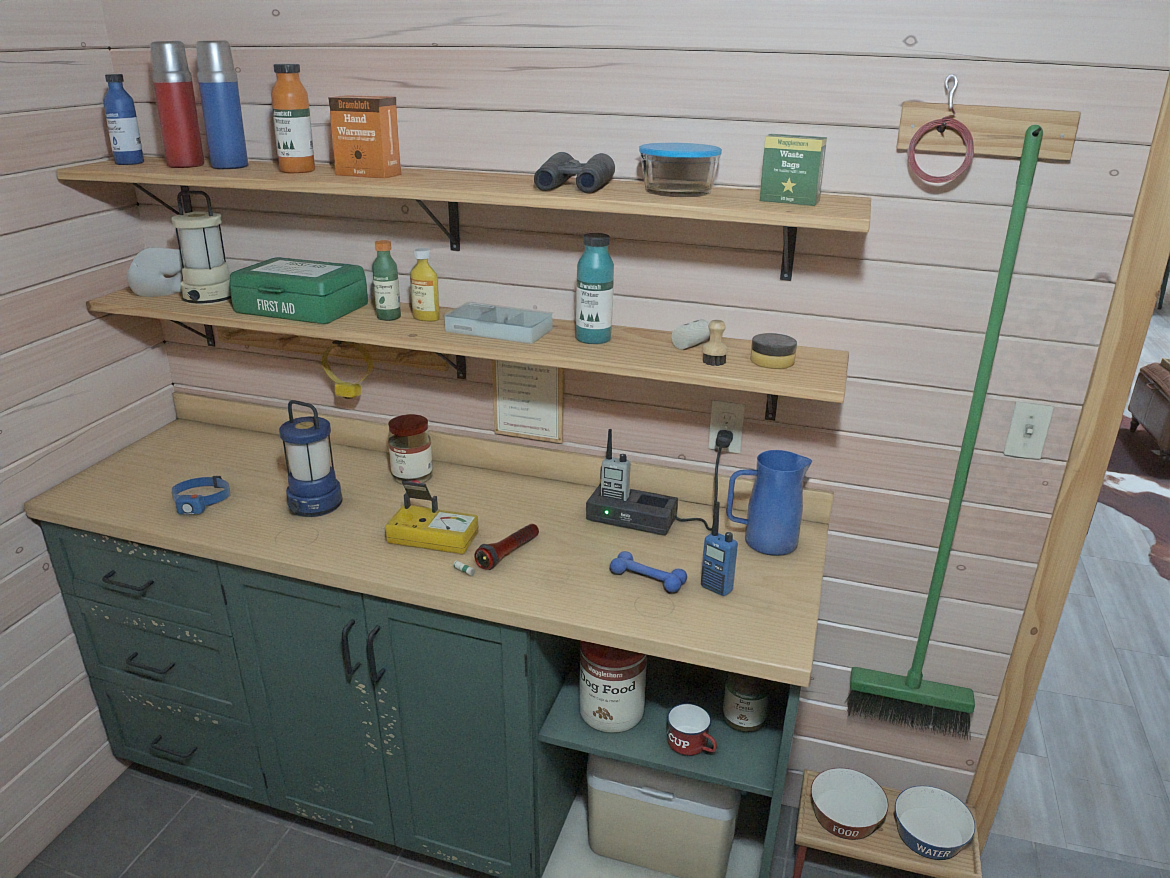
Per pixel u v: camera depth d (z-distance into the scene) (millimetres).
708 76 1556
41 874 1981
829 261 1626
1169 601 3061
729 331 1744
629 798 1851
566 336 1735
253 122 1876
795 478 1654
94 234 1954
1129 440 4334
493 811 1829
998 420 1650
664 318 1775
